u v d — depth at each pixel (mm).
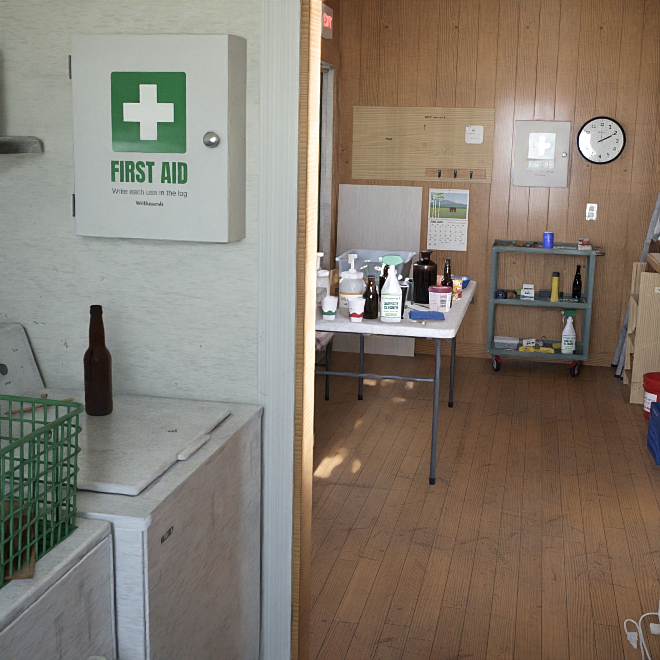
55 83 2205
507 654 2878
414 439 4944
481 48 6445
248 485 2116
